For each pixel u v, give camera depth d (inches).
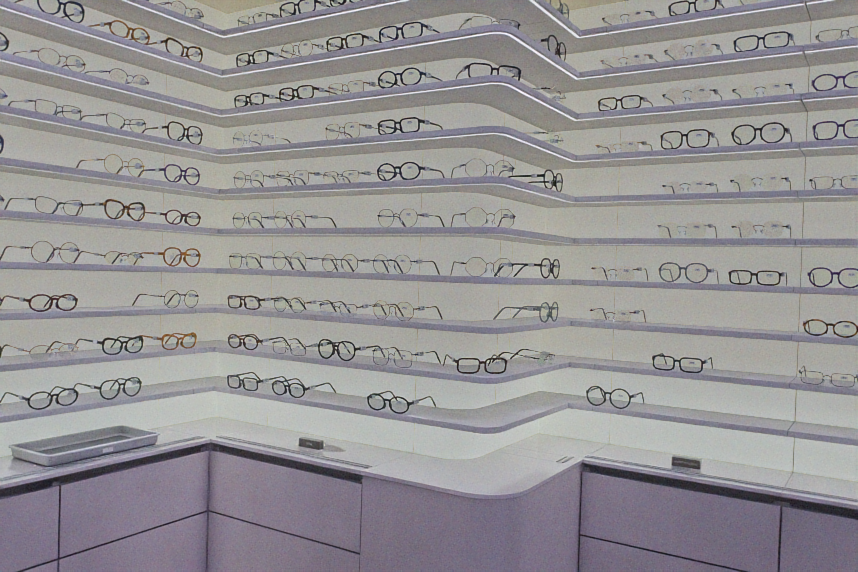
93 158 82.23
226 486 84.39
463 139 74.34
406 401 75.38
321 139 89.06
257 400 94.57
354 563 74.66
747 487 72.62
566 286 92.53
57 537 70.46
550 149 78.83
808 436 72.58
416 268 81.81
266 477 81.10
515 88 72.10
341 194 85.34
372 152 84.26
